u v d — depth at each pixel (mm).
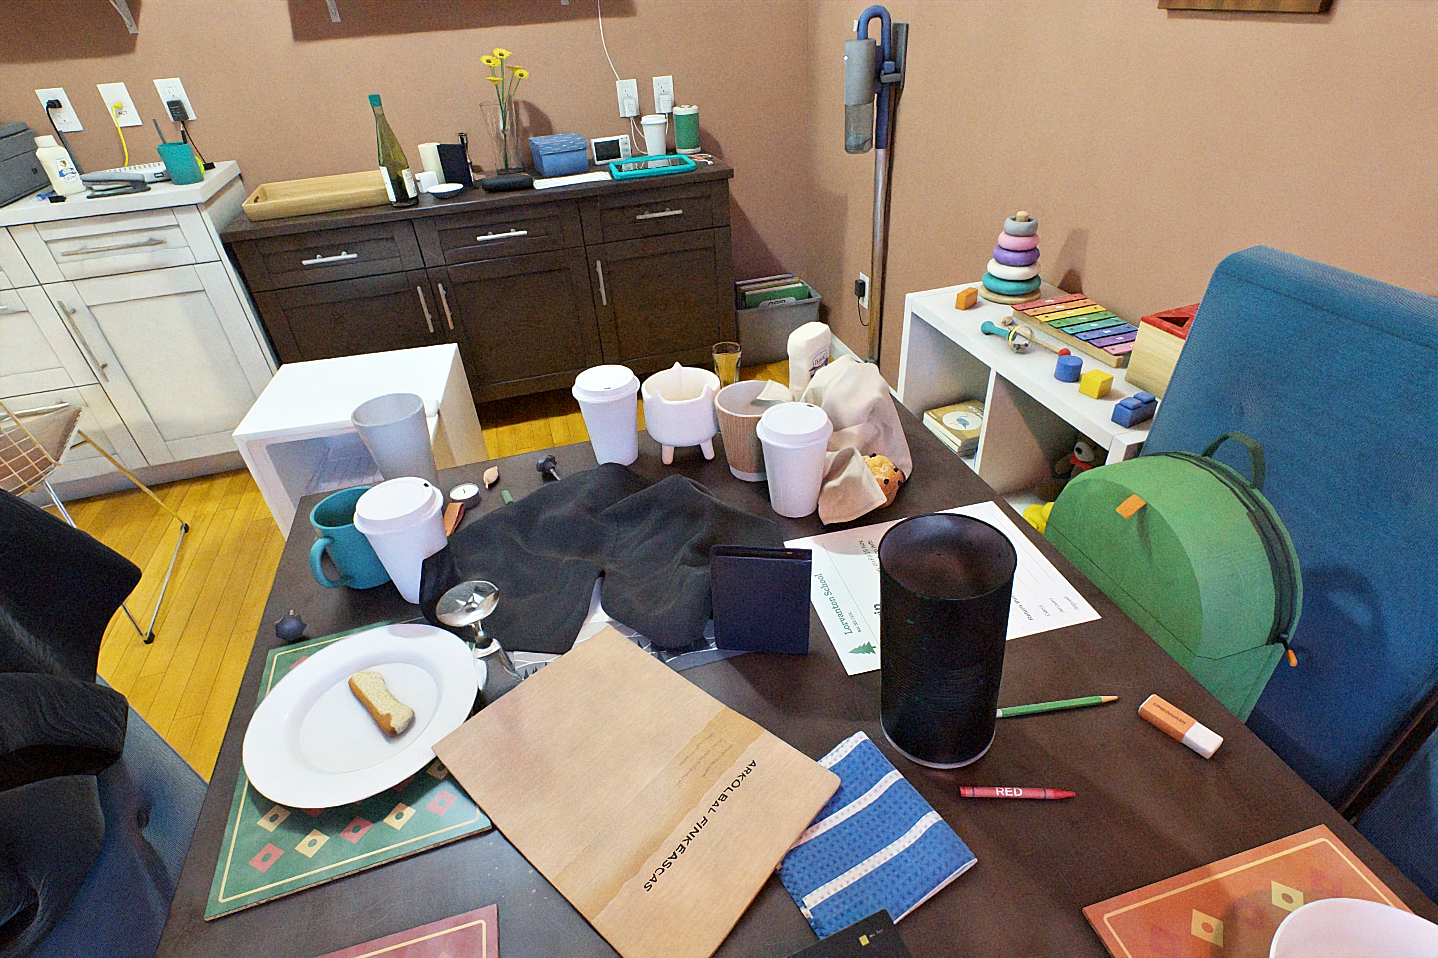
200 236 2091
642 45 2518
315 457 2031
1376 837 831
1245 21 1148
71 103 2182
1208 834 574
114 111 2215
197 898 578
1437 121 941
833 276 2876
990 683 583
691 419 991
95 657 745
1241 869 546
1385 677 809
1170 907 528
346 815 624
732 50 2605
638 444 1103
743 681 724
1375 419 774
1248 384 902
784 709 694
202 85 2245
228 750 691
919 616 540
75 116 2196
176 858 825
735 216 2927
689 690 712
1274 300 871
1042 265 1710
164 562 2154
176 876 817
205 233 2090
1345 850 553
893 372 2552
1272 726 955
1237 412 931
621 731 678
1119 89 1402
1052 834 581
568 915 551
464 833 604
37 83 2137
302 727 696
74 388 2208
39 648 700
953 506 935
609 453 1036
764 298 2874
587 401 978
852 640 758
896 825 588
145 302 2146
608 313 2541
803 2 2587
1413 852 791
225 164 2298
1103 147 1467
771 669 734
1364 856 554
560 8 2396
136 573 780
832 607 800
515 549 879
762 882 553
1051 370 1329
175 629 1918
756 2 2546
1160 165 1349
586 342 2575
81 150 2247
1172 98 1297
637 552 883
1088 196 1532
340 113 2381
